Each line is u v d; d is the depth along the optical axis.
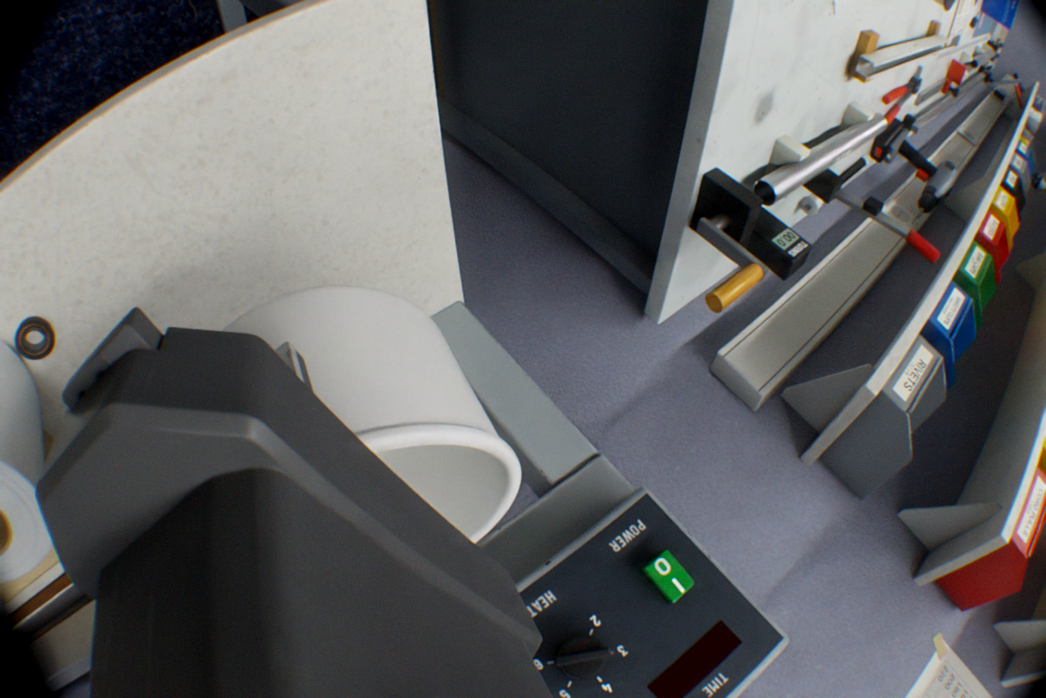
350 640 0.052
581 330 0.864
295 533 0.057
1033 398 0.604
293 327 0.160
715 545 0.665
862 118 0.763
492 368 0.496
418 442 0.146
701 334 0.862
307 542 0.059
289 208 0.343
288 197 0.337
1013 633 0.494
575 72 0.758
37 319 0.231
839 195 0.765
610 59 0.684
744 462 0.734
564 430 0.461
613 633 0.328
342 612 0.055
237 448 0.060
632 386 0.806
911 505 0.678
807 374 0.819
